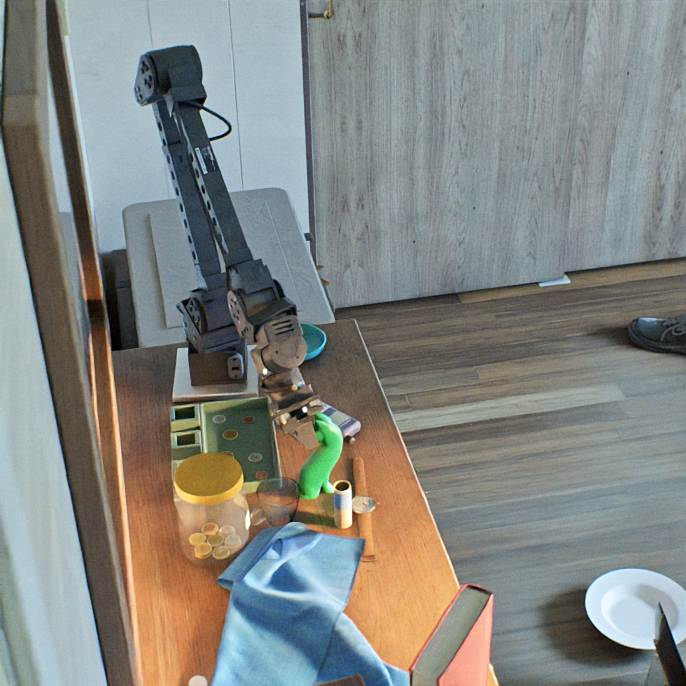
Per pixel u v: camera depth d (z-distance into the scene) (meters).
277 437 2.060
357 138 3.559
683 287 3.943
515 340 3.723
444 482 3.203
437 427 3.390
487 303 3.893
